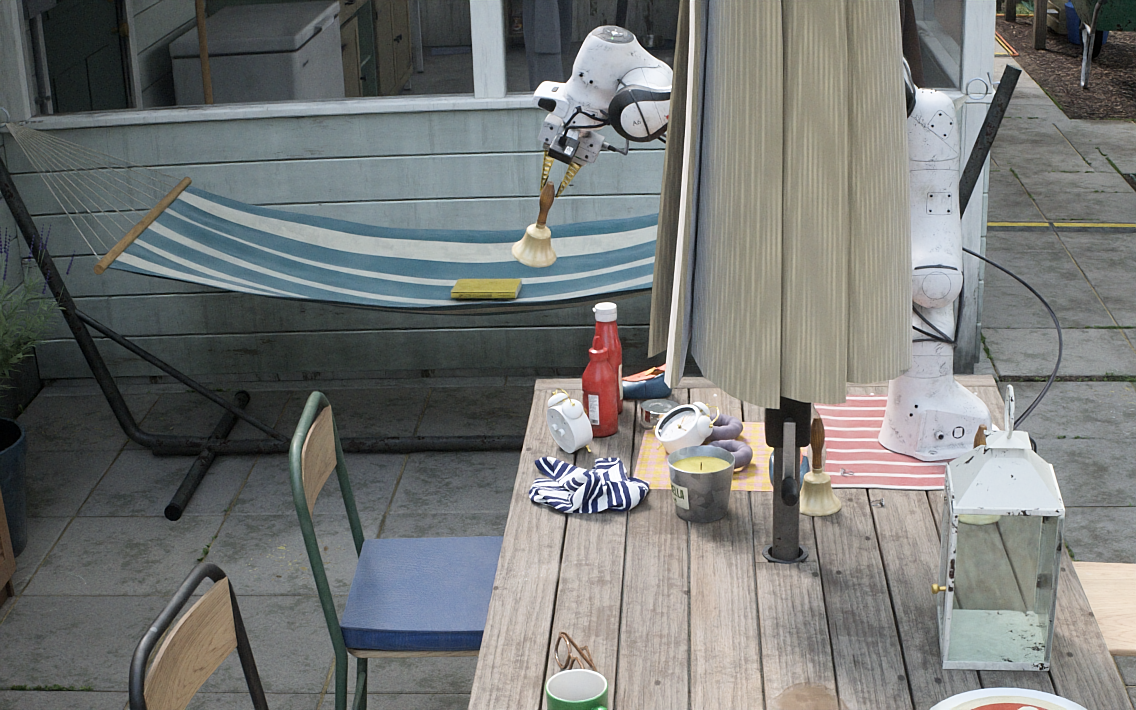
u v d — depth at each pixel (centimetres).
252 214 491.6
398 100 505.7
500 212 519.3
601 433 311.7
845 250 232.7
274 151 511.7
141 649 227.8
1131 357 550.8
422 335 537.5
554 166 512.6
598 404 309.1
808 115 223.7
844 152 226.8
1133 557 424.6
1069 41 1060.5
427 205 518.7
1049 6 1105.9
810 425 257.8
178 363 543.2
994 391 329.0
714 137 232.4
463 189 516.3
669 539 275.1
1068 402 516.7
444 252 490.0
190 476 471.2
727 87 227.1
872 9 224.5
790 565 266.2
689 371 542.9
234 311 535.0
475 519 452.2
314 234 490.2
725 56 225.8
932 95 277.7
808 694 232.2
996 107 440.7
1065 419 504.9
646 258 478.8
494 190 516.2
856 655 241.3
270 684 379.0
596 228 491.9
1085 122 855.3
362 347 539.7
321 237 490.1
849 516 281.1
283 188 516.9
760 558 268.5
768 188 228.3
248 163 513.7
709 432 300.8
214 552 438.2
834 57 220.8
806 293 233.9
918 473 295.1
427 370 544.7
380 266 485.0
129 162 481.4
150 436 489.1
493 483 472.5
